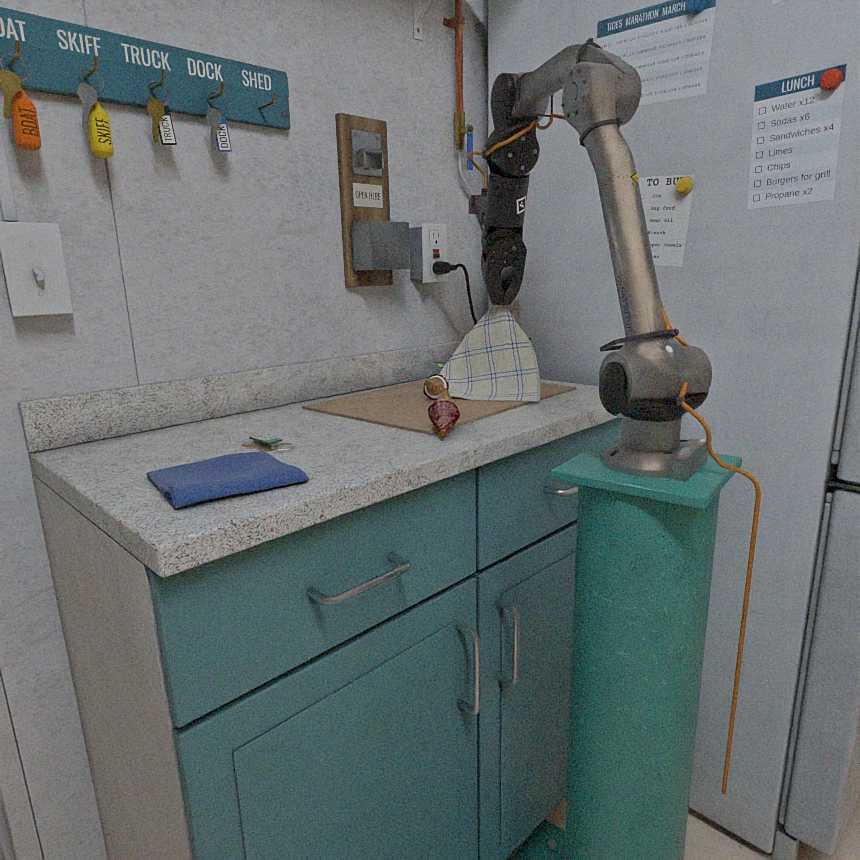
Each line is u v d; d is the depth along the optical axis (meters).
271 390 1.079
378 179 1.168
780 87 0.927
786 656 1.085
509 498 0.929
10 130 0.778
